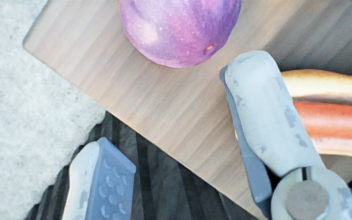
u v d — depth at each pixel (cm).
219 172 23.0
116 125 106.1
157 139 20.9
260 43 19.4
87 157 8.8
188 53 13.9
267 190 5.3
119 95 19.2
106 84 18.7
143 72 18.8
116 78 18.7
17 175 128.8
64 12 16.7
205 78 19.7
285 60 20.2
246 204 24.9
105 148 9.0
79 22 17.0
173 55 14.0
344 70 21.3
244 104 6.6
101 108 123.0
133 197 68.5
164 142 21.1
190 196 54.4
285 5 18.6
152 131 20.6
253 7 18.4
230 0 13.2
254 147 5.8
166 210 59.9
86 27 17.2
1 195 131.4
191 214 50.9
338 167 25.0
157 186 66.9
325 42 20.1
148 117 20.1
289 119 5.9
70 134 125.3
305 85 17.7
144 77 19.0
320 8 19.1
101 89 18.8
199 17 12.7
